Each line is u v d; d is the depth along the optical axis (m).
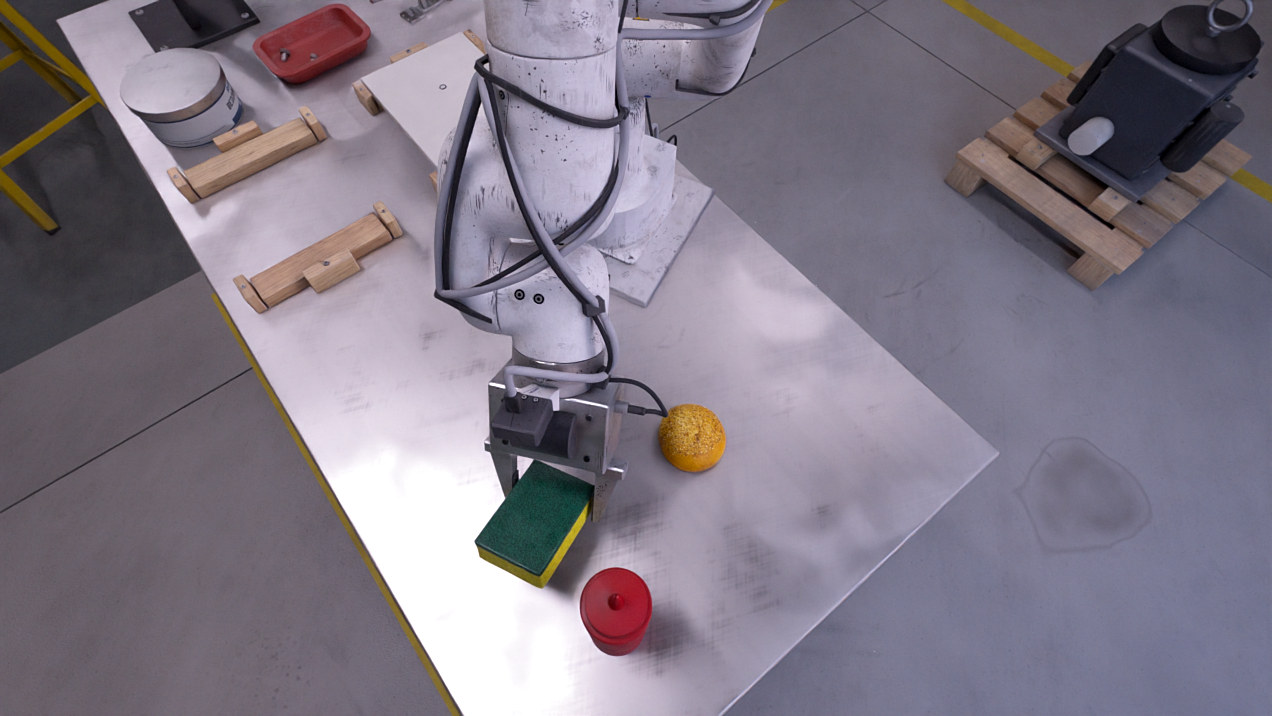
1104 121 1.589
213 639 1.312
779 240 1.773
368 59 1.018
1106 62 1.567
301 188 0.895
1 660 1.297
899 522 0.679
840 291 1.695
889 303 1.677
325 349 0.778
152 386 1.574
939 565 1.373
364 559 1.382
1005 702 1.255
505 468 0.612
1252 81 2.052
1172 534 1.402
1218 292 1.689
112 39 1.040
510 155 0.401
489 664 0.618
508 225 0.446
